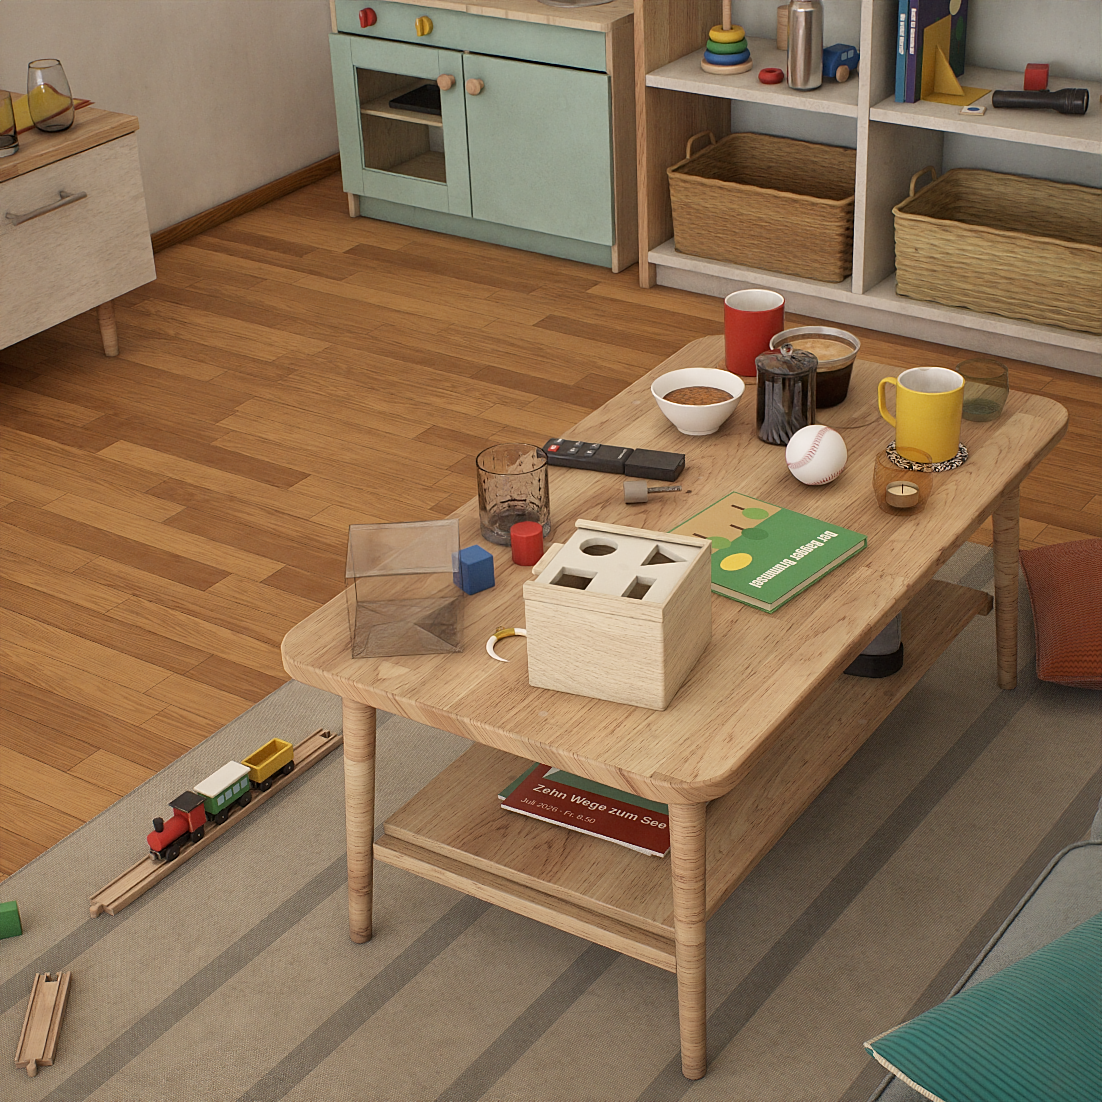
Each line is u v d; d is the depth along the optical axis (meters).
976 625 3.015
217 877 2.569
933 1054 1.519
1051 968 1.553
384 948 2.437
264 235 4.596
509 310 4.158
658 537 2.172
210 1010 2.356
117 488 3.535
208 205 4.642
